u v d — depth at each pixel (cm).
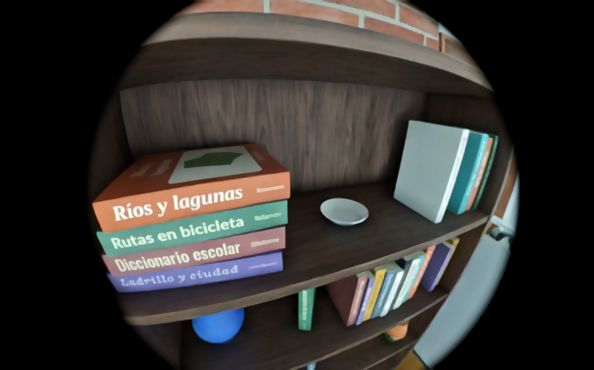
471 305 61.2
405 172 49.0
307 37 15.5
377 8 43.9
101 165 26.8
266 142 47.5
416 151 44.7
